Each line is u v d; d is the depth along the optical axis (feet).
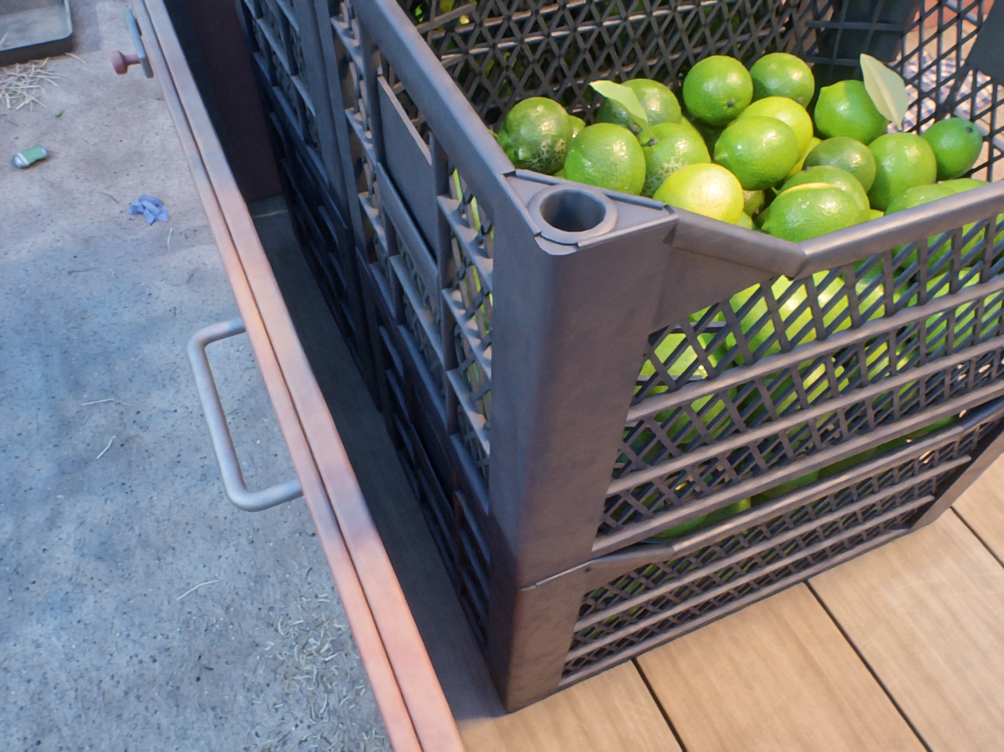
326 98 1.982
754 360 1.317
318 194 2.669
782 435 1.627
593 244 0.888
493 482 1.517
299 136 2.539
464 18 2.065
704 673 2.494
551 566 1.606
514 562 1.564
